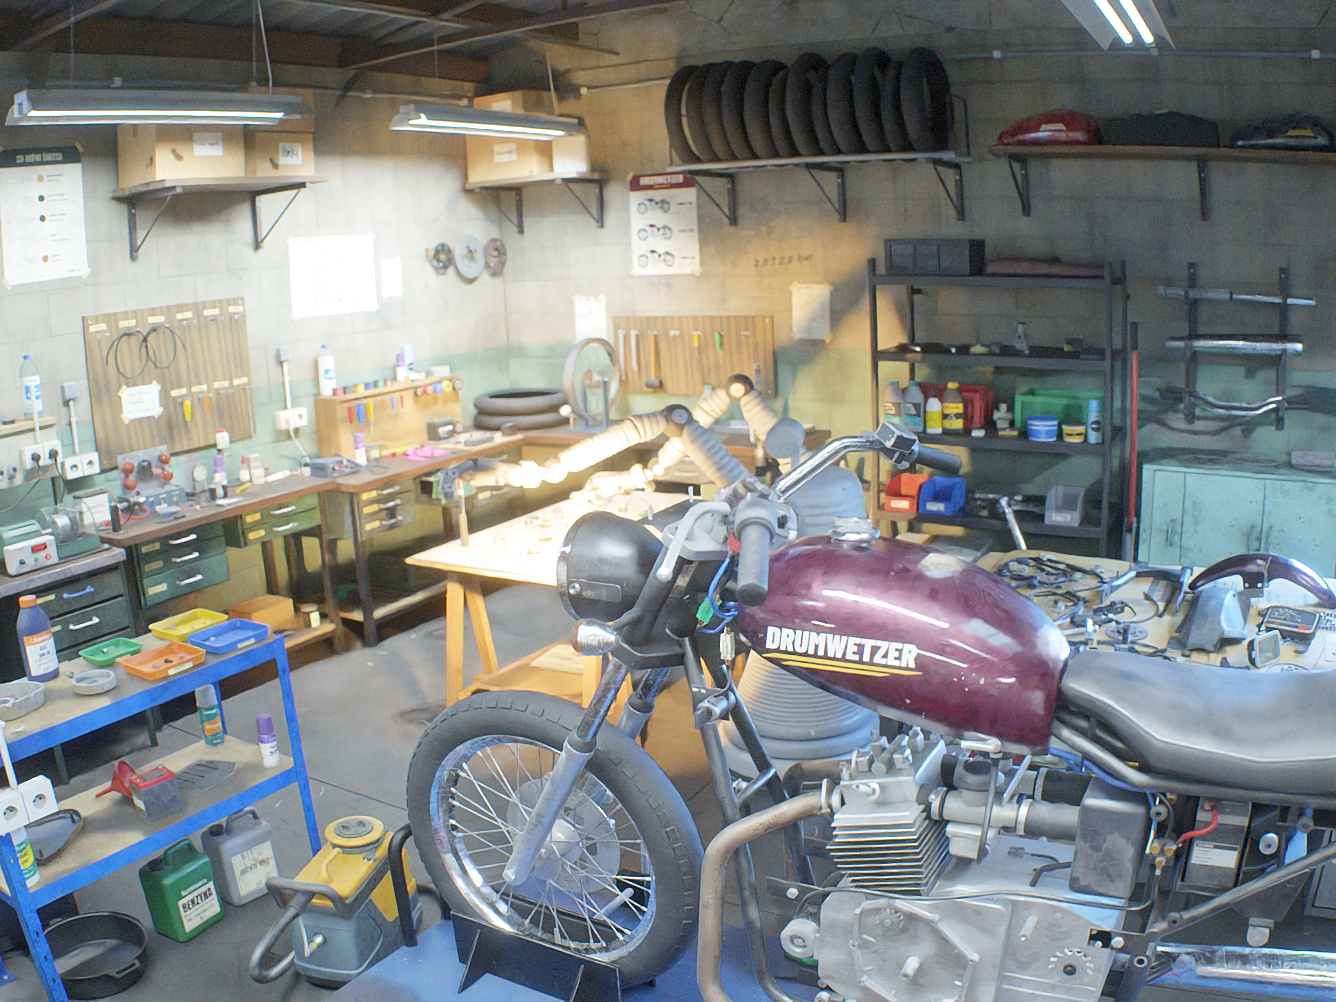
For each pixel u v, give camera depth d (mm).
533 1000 1896
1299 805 1110
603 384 6211
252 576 5355
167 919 2821
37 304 4193
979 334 5401
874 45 5314
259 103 3927
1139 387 5026
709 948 1553
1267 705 1203
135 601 4225
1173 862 1254
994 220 5224
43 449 4006
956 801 1404
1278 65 4271
